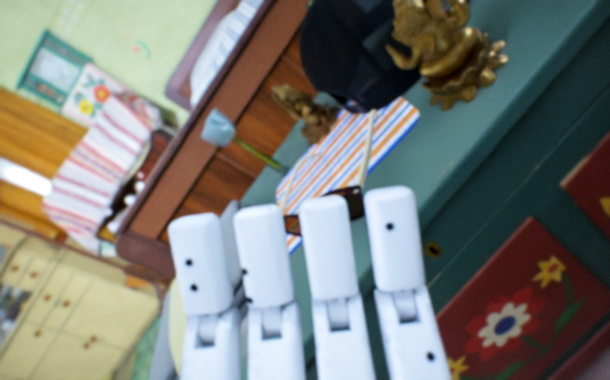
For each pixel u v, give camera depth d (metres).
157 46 2.347
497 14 0.322
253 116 0.742
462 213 0.304
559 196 0.327
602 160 0.316
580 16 0.244
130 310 2.579
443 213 0.298
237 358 0.100
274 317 0.099
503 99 0.262
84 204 2.164
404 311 0.096
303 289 0.350
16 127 2.300
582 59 0.268
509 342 0.403
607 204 0.344
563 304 0.400
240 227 0.095
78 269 2.353
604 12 0.244
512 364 0.426
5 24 2.094
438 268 0.325
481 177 0.292
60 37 2.189
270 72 0.713
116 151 2.116
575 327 0.429
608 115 0.300
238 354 0.101
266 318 0.099
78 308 2.461
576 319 0.422
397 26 0.277
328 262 0.095
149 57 2.361
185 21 2.328
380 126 0.389
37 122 2.318
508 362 0.423
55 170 2.420
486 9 0.341
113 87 2.312
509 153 0.289
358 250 0.311
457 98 0.302
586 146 0.309
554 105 0.280
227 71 0.683
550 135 0.292
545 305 0.391
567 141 0.300
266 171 0.656
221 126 0.497
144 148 2.089
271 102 0.739
